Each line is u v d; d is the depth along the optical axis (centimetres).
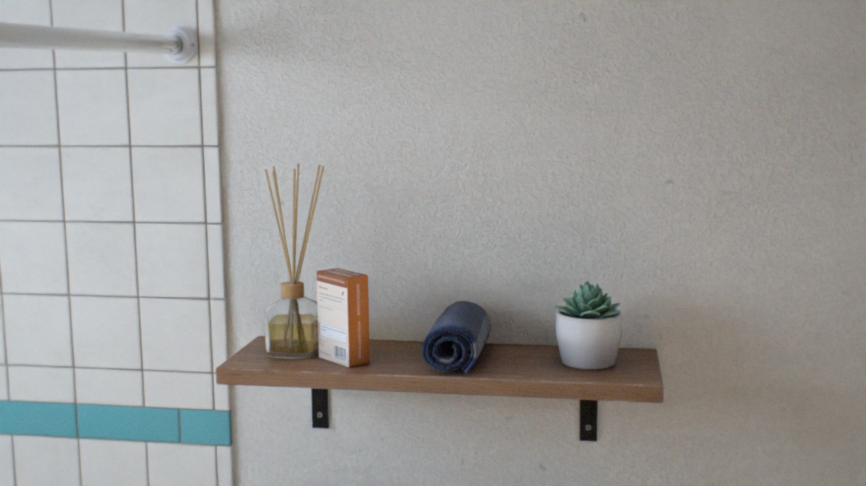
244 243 148.2
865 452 137.4
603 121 136.9
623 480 143.7
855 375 136.1
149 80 146.1
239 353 140.1
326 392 148.9
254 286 148.9
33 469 158.6
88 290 152.6
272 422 151.6
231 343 150.8
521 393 126.8
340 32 141.3
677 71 134.4
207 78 144.6
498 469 146.6
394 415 148.1
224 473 153.1
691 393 140.3
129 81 146.6
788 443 139.0
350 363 132.5
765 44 132.0
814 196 133.7
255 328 149.8
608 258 139.5
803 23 130.8
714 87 133.9
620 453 143.2
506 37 137.5
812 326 136.2
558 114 137.8
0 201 152.9
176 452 154.0
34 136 150.4
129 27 145.5
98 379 154.4
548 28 136.4
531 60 137.4
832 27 130.3
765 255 135.9
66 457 157.3
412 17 139.3
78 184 150.3
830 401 137.2
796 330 136.6
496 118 139.3
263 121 145.0
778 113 133.0
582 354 129.6
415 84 140.5
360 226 144.8
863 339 135.3
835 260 134.4
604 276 139.9
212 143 145.9
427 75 140.1
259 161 146.0
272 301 148.8
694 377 139.9
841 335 135.7
